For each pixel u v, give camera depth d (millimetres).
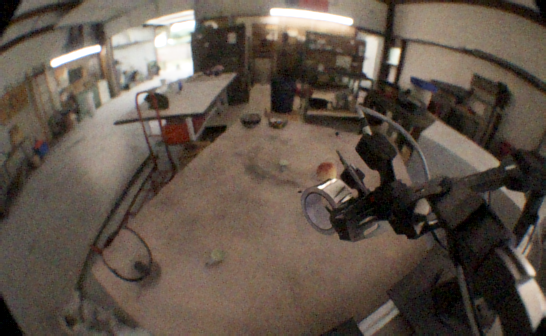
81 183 1639
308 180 750
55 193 1383
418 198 165
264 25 4542
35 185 1354
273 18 4417
